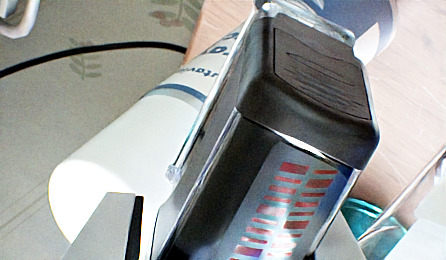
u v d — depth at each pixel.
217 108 0.289
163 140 0.451
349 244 0.273
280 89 0.250
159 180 0.442
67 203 0.453
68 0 0.954
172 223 0.274
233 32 0.521
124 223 0.274
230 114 0.262
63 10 0.944
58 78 0.888
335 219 0.284
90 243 0.265
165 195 0.442
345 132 0.250
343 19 0.541
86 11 0.951
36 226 0.783
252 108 0.253
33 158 0.825
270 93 0.250
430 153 0.602
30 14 0.722
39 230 0.782
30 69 0.886
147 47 0.863
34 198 0.800
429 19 0.567
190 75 0.485
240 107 0.256
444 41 0.568
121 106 0.886
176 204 0.283
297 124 0.248
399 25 0.577
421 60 0.580
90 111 0.873
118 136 0.450
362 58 0.555
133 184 0.434
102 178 0.435
